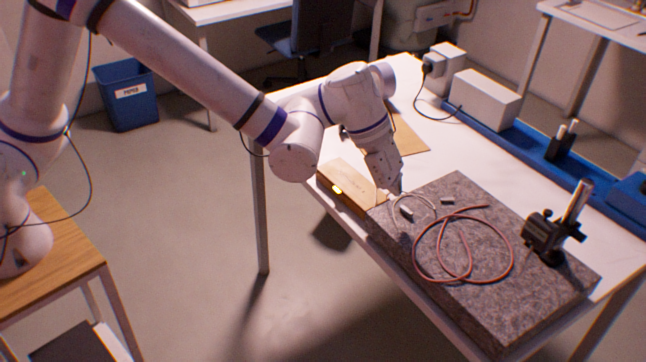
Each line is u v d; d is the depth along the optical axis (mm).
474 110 1624
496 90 1568
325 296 2213
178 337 2041
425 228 1183
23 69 1096
